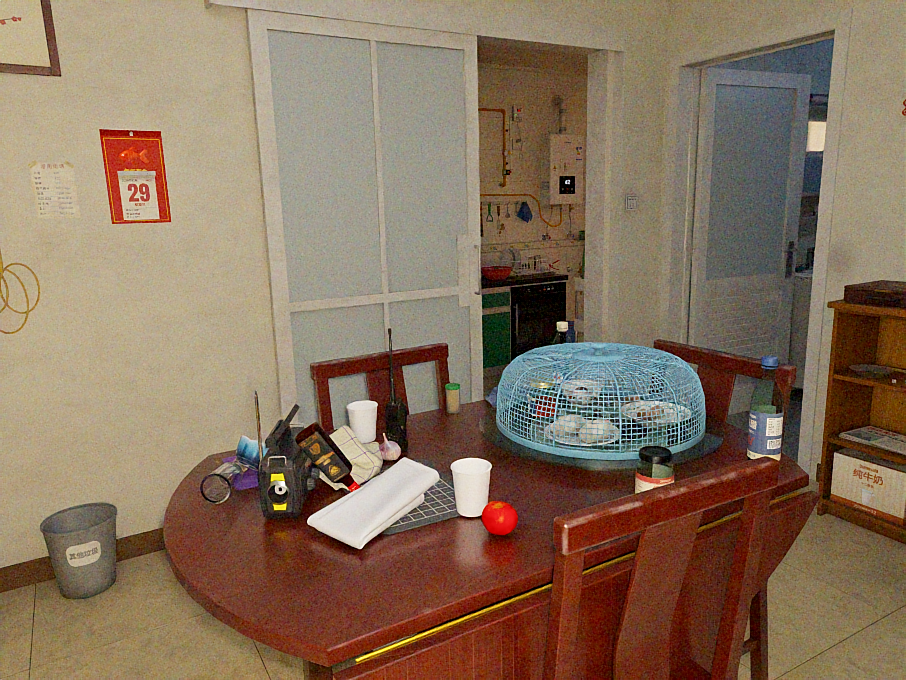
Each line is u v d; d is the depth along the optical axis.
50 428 2.458
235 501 1.380
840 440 2.752
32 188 2.312
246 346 2.764
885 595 2.297
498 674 1.037
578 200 5.788
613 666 1.121
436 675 0.976
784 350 4.288
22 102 2.263
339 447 1.478
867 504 2.704
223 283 2.677
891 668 1.953
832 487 2.816
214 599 1.040
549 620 0.989
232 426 2.788
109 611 2.318
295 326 2.805
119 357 2.533
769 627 2.139
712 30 3.391
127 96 2.410
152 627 2.222
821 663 1.976
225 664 2.032
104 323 2.489
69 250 2.396
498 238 5.616
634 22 3.506
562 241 5.963
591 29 3.279
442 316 3.156
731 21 3.295
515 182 5.611
